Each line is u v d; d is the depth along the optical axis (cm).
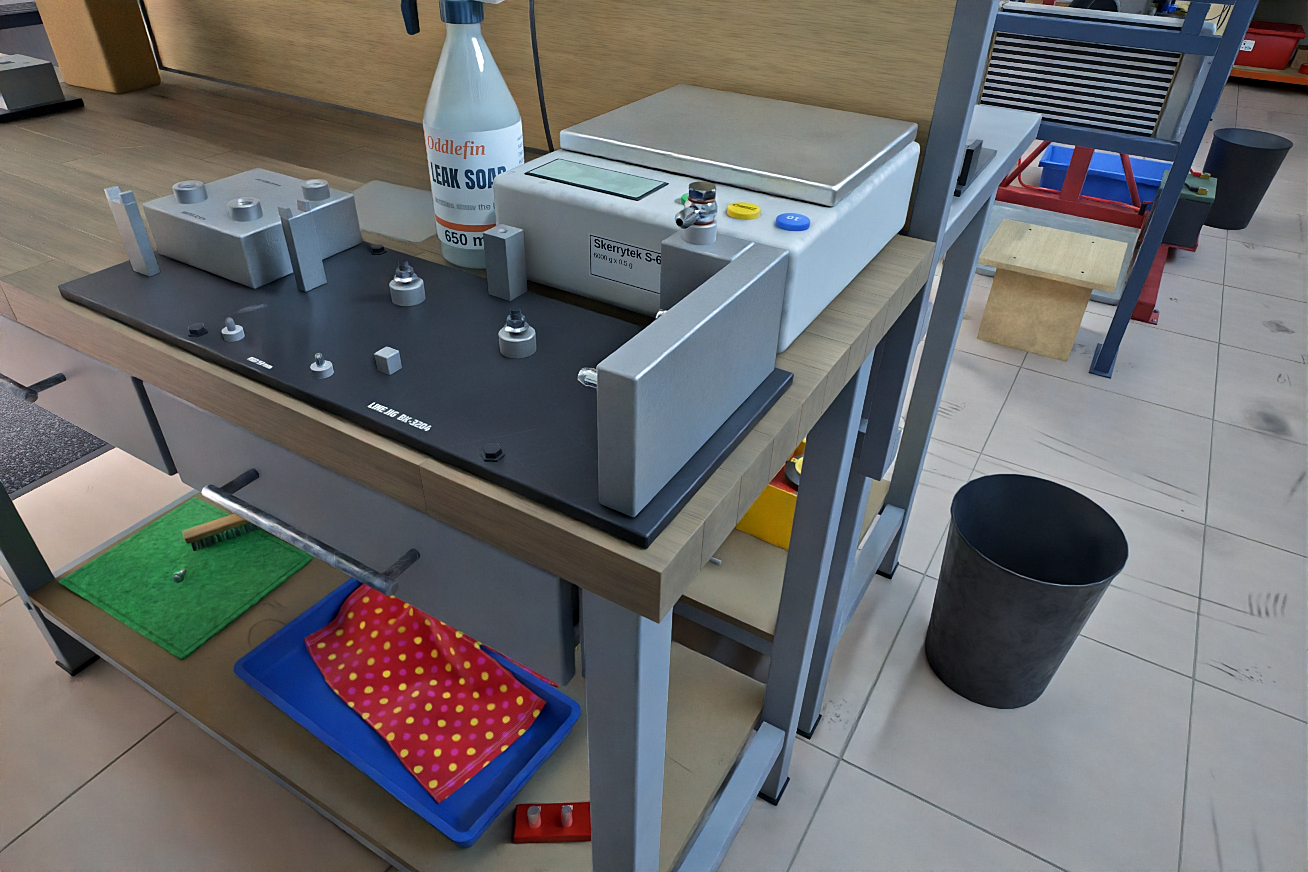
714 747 114.2
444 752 111.4
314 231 65.2
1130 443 210.4
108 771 130.5
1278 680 150.9
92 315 64.4
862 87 77.9
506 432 51.5
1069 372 238.4
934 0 71.4
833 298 66.7
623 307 64.9
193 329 60.0
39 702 140.4
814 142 69.0
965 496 142.8
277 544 143.7
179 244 68.9
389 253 72.9
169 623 128.9
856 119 75.2
